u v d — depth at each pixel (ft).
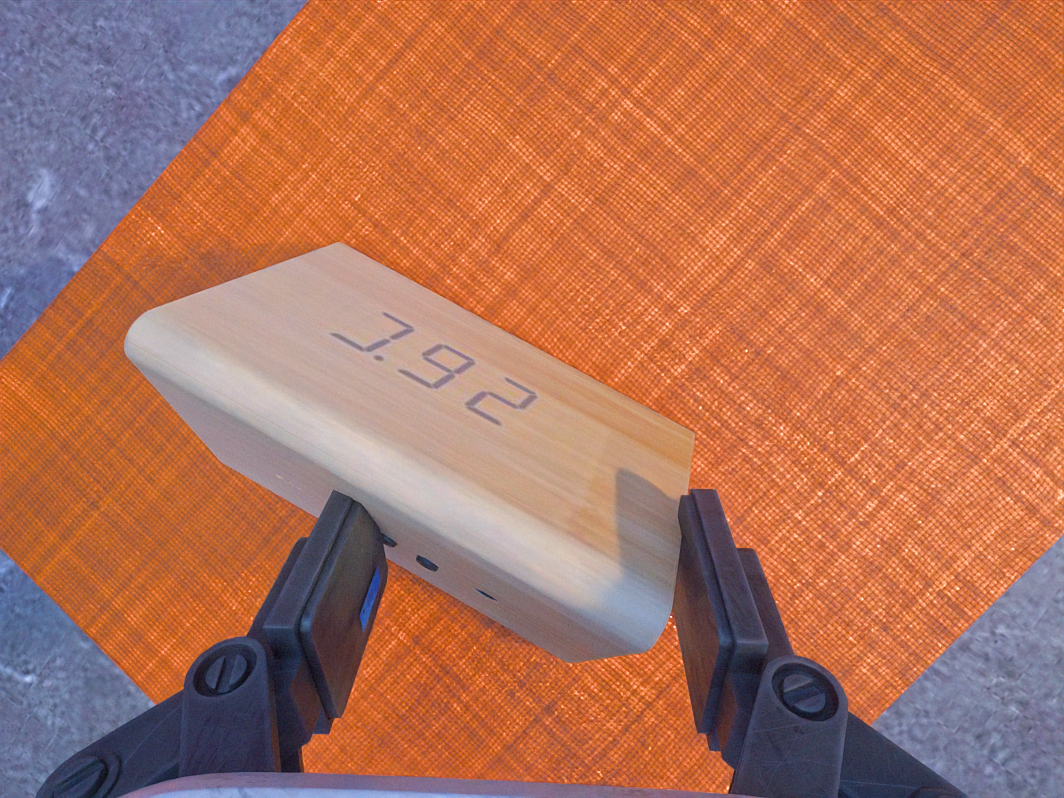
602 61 0.578
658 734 0.572
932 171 0.553
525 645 0.583
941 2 0.553
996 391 0.548
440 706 0.590
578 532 0.378
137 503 0.616
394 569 0.594
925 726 0.557
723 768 0.567
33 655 0.631
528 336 0.583
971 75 0.550
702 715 0.353
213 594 0.609
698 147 0.570
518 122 0.585
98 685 0.624
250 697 0.296
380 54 0.596
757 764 0.265
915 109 0.554
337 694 0.371
